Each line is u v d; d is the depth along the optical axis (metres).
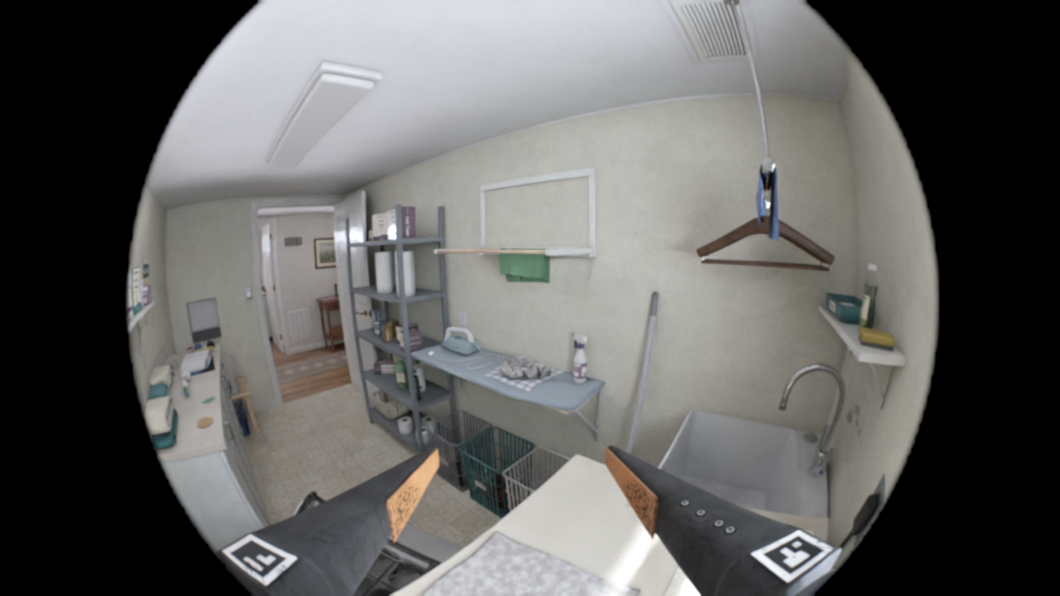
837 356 0.837
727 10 0.465
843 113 0.646
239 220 2.243
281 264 3.987
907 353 0.323
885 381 0.428
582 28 0.676
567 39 0.736
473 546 0.518
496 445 2.064
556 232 1.525
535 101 1.197
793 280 0.927
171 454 0.499
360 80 0.801
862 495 0.337
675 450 1.016
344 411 2.761
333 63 0.697
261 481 1.575
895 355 0.356
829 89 0.613
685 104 1.051
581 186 1.403
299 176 1.986
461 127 1.478
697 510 0.083
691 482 1.155
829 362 0.860
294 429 2.327
